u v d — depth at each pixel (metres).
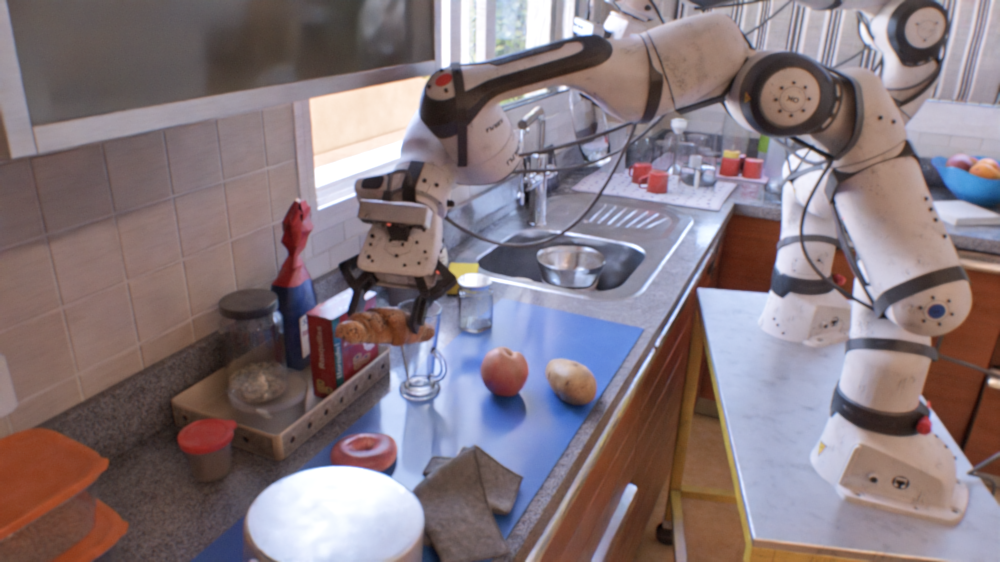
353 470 0.871
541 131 1.935
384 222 0.900
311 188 1.322
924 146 2.565
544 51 0.902
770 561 0.978
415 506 0.816
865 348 1.010
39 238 0.873
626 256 1.918
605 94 0.912
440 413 1.136
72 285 0.924
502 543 0.868
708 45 0.884
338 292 1.433
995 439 2.181
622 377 1.258
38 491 0.702
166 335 1.082
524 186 1.927
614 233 1.984
